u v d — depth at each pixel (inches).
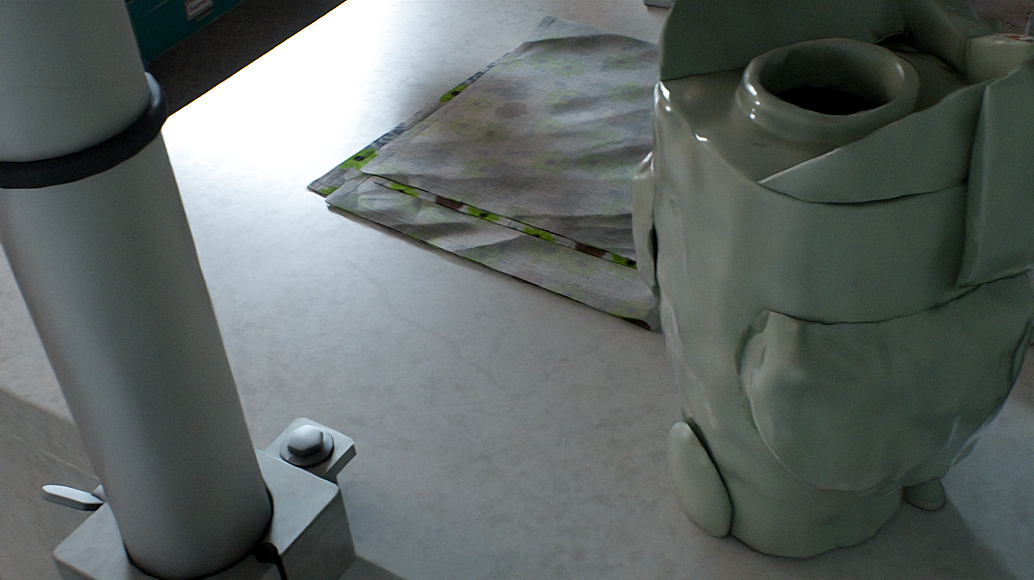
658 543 15.74
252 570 13.93
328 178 23.24
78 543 14.43
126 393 12.06
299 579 14.54
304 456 15.97
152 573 13.99
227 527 13.71
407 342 19.29
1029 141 11.10
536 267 20.50
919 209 11.39
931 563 15.21
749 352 12.83
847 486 13.03
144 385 12.07
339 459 16.05
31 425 19.23
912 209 11.37
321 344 19.38
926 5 13.43
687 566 15.42
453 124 24.33
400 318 19.78
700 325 13.76
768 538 15.06
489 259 20.76
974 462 16.51
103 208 10.80
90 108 10.27
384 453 17.36
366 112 25.30
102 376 11.90
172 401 12.35
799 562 15.35
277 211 22.53
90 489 19.46
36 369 19.34
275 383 18.71
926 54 13.54
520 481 16.76
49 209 10.64
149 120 10.79
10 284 21.23
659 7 28.40
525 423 17.66
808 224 11.46
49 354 12.06
